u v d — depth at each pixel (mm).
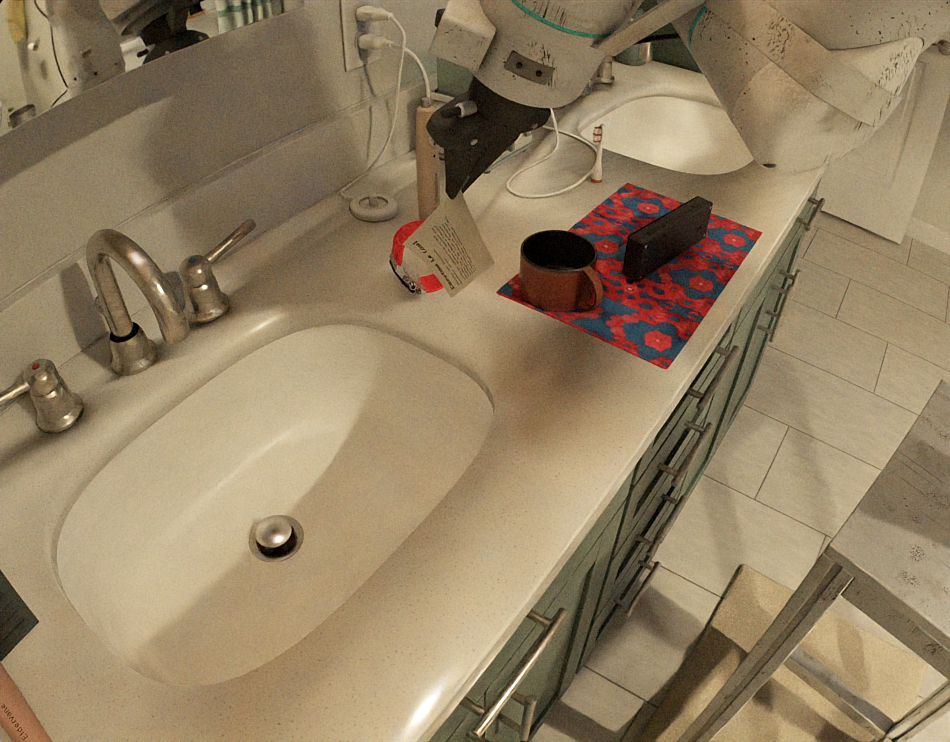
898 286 2330
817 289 2283
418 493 746
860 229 2626
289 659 437
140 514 653
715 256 801
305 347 755
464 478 555
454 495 543
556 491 547
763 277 1033
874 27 283
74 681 406
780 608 1394
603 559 828
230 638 614
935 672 1252
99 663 420
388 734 403
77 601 518
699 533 1552
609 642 1356
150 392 619
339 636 452
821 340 2076
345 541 704
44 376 547
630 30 376
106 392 618
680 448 994
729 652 1324
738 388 1405
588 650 1153
